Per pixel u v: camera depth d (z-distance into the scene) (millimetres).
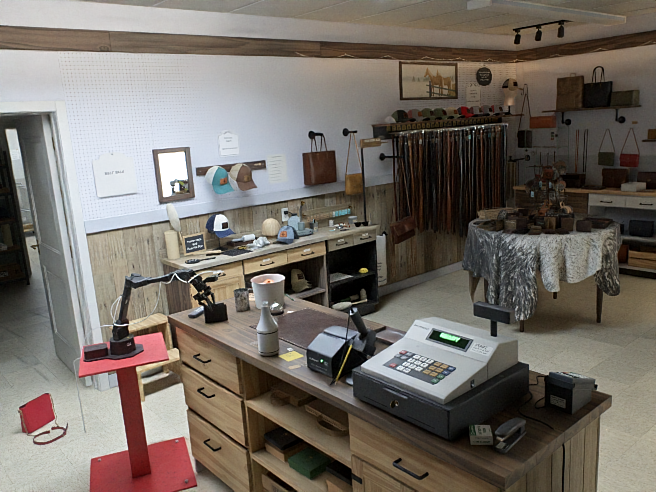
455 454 1616
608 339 4641
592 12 5635
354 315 2014
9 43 3613
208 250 4642
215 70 4573
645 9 5749
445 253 6780
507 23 6089
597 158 6660
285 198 5150
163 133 4360
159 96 4304
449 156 6327
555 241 4518
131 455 3137
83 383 4450
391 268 5892
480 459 1583
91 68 3967
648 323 4921
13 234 7770
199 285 2821
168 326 4355
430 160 6249
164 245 4480
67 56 3859
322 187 5412
